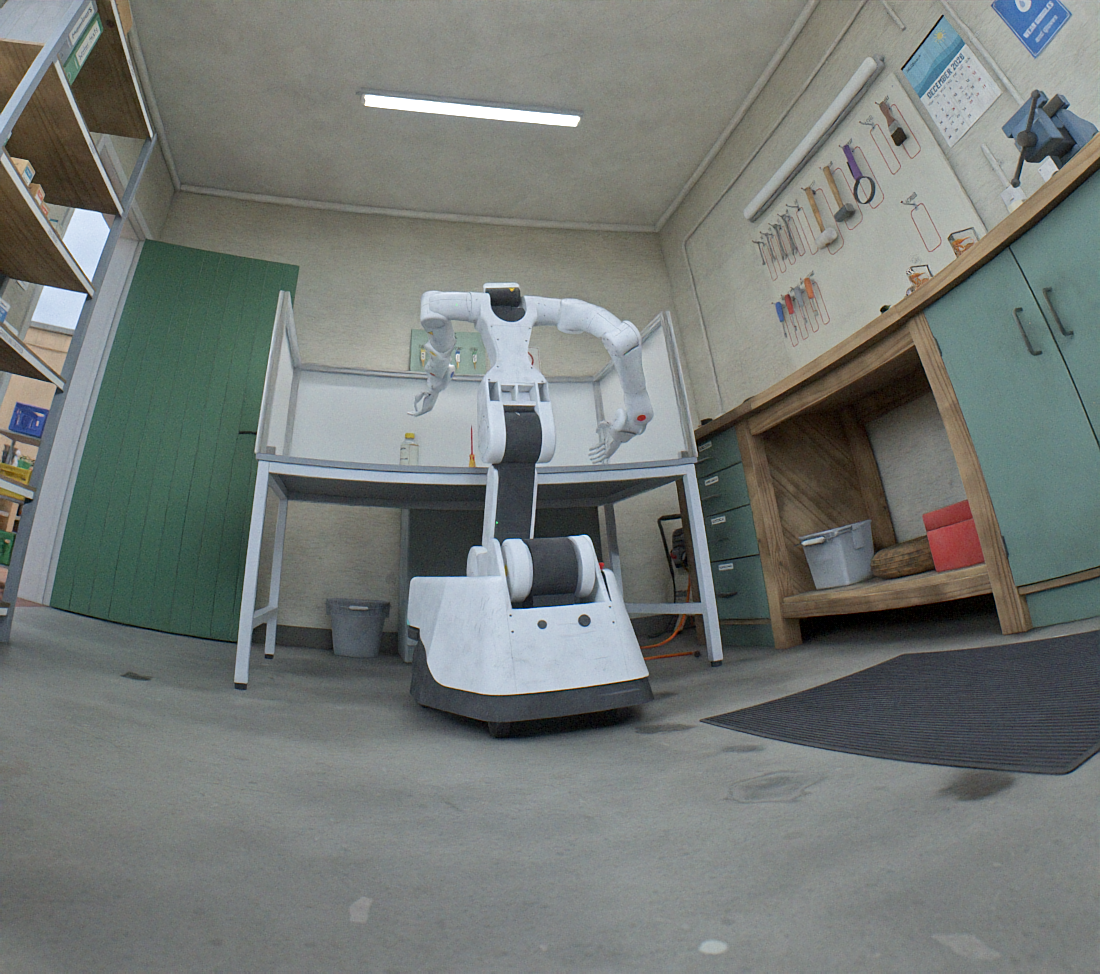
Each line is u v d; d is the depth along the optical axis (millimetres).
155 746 624
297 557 2429
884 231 2113
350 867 343
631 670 947
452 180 3787
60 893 194
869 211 2217
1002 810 221
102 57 2060
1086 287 868
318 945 204
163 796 446
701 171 3704
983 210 1685
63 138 1794
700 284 3540
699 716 863
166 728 730
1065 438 811
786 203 2792
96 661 1127
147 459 2457
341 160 3640
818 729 612
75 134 1778
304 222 3853
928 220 1897
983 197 1694
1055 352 902
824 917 178
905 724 513
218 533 2311
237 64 3076
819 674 968
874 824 289
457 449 2517
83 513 2174
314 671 1560
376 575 2430
